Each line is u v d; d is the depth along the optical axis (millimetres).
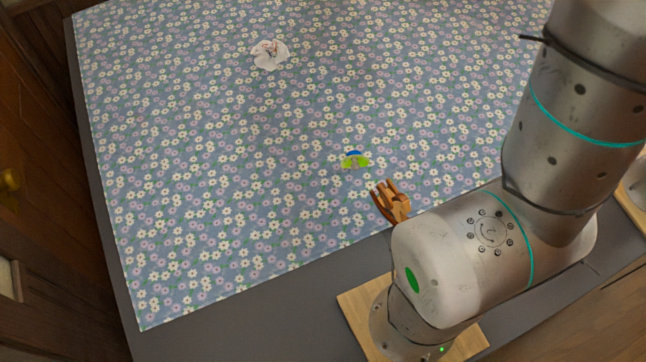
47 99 1506
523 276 415
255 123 1014
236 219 897
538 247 412
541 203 355
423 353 704
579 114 276
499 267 404
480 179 935
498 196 438
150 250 865
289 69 1094
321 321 796
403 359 734
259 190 929
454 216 428
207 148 983
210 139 994
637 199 878
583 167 305
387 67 1094
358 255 858
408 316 564
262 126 1009
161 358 763
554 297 805
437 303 405
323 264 850
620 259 837
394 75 1080
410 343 656
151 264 851
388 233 879
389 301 651
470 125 1004
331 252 861
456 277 396
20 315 783
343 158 927
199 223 894
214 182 940
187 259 856
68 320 1000
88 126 1023
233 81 1078
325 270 844
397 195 815
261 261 853
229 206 912
